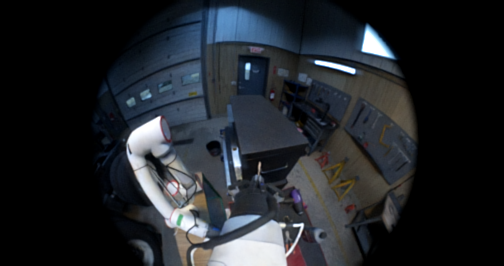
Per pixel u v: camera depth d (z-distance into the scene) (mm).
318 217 1113
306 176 1798
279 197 178
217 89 2572
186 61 1541
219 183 1591
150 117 2105
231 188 182
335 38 771
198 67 1843
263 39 1704
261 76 2754
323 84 1796
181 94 2191
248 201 119
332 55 1149
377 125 719
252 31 1458
